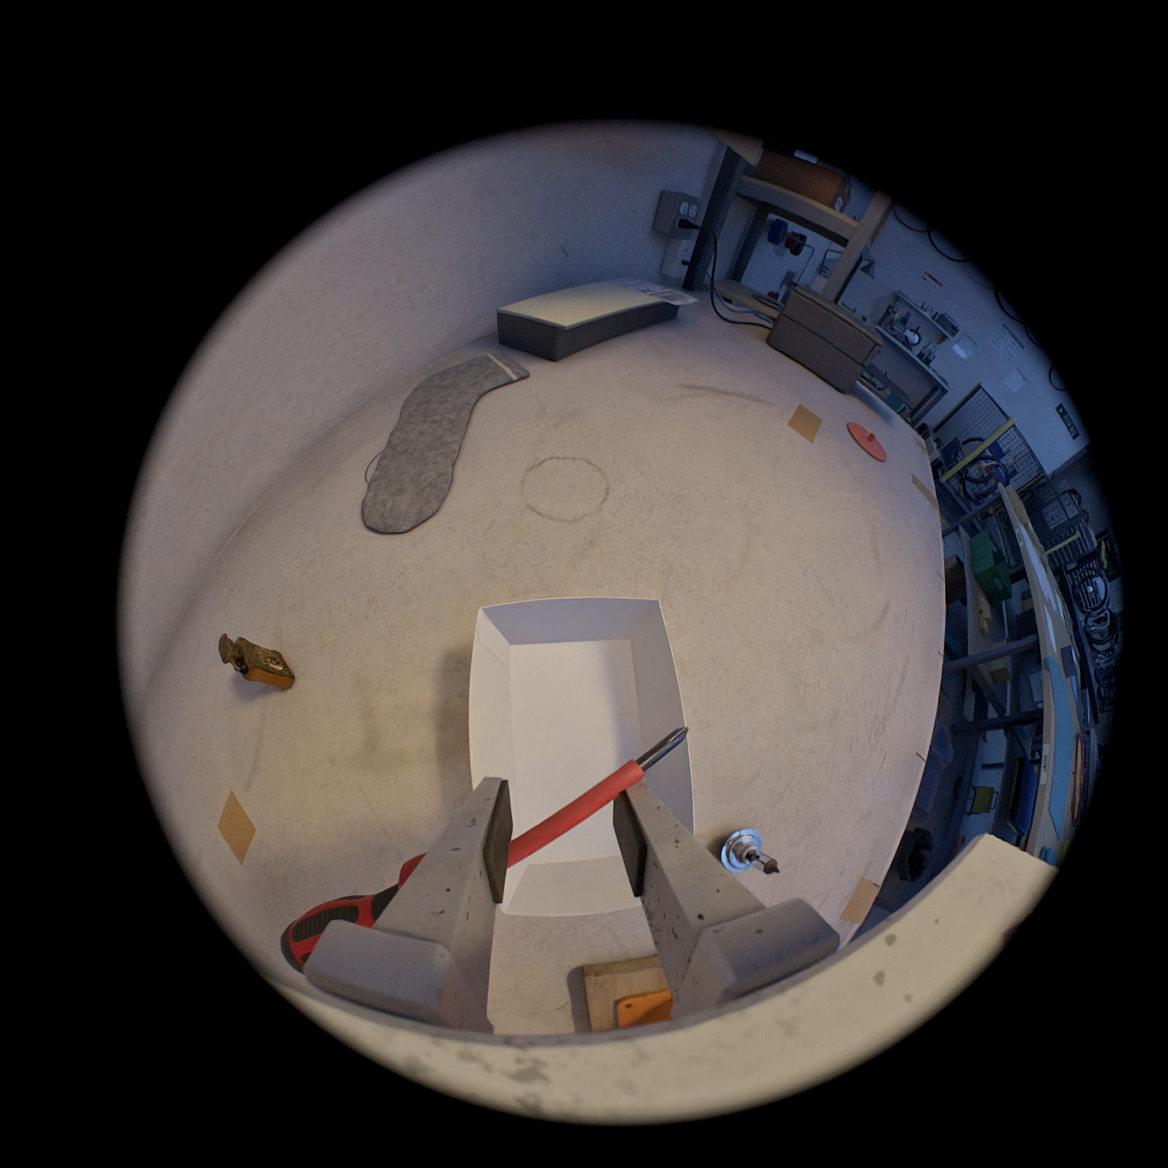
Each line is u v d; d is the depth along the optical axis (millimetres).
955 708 1392
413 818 170
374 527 227
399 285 194
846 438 416
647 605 202
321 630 197
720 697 235
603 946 159
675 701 186
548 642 226
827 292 443
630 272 459
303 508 225
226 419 127
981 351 1221
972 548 1303
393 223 116
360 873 144
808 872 196
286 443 218
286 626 190
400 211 107
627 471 292
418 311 245
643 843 61
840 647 270
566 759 203
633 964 150
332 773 166
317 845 142
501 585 236
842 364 439
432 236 164
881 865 202
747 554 283
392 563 226
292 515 220
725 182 260
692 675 237
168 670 130
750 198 367
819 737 237
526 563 245
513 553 246
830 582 293
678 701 184
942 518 2105
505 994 130
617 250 379
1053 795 332
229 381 105
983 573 1155
